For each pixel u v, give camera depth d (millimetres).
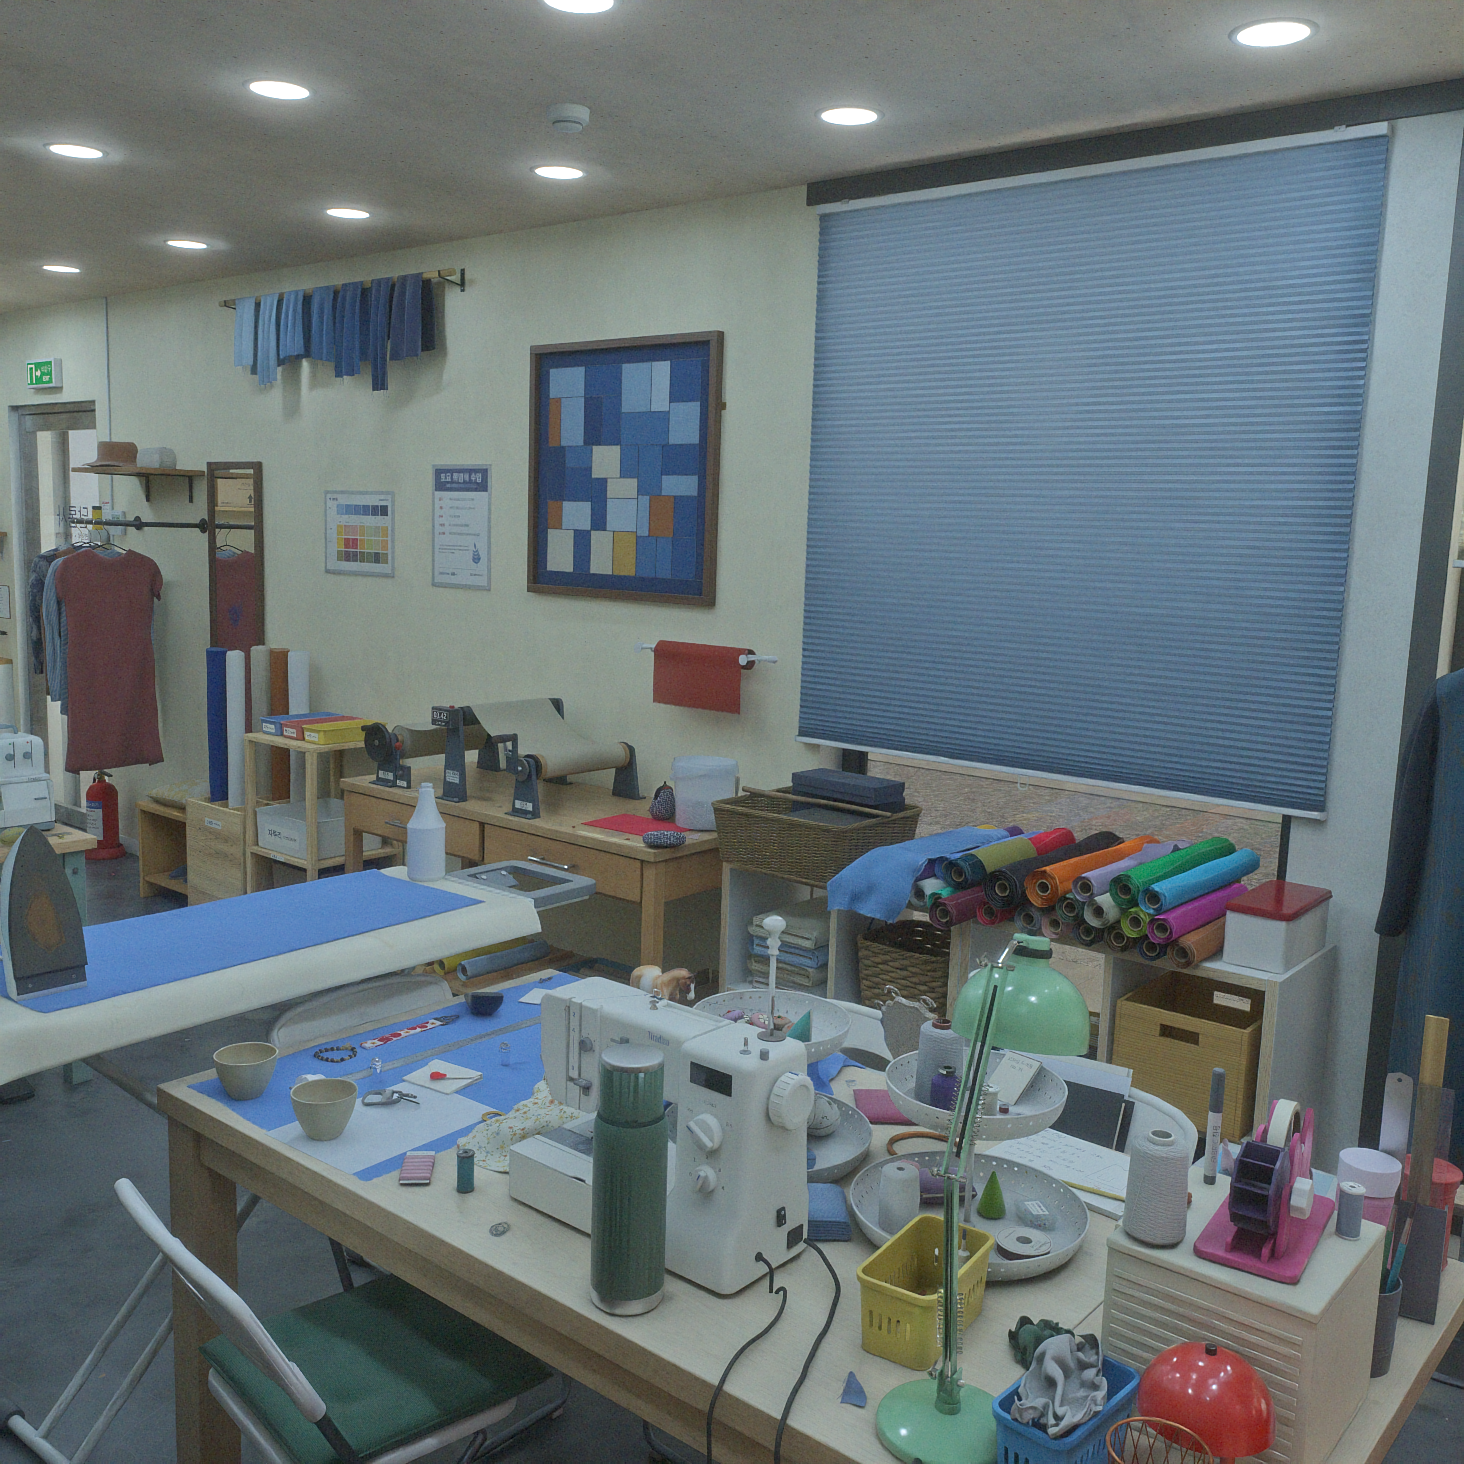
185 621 6436
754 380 4227
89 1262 3167
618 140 3647
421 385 5217
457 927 2763
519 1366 2008
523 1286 1762
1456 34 2707
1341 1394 1481
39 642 6276
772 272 4148
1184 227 3331
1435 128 3002
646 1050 1698
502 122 3518
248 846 5472
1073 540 3583
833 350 3999
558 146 3724
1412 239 3050
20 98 3449
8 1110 3948
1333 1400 1457
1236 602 3333
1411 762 2900
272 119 3559
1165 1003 3413
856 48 2896
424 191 4286
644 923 3923
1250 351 3264
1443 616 3083
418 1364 1992
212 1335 2363
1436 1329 1722
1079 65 2954
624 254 4514
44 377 6992
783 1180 1788
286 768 5807
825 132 3511
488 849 4314
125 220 4863
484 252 4933
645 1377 1635
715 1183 1754
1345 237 3109
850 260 3939
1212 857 3426
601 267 4584
